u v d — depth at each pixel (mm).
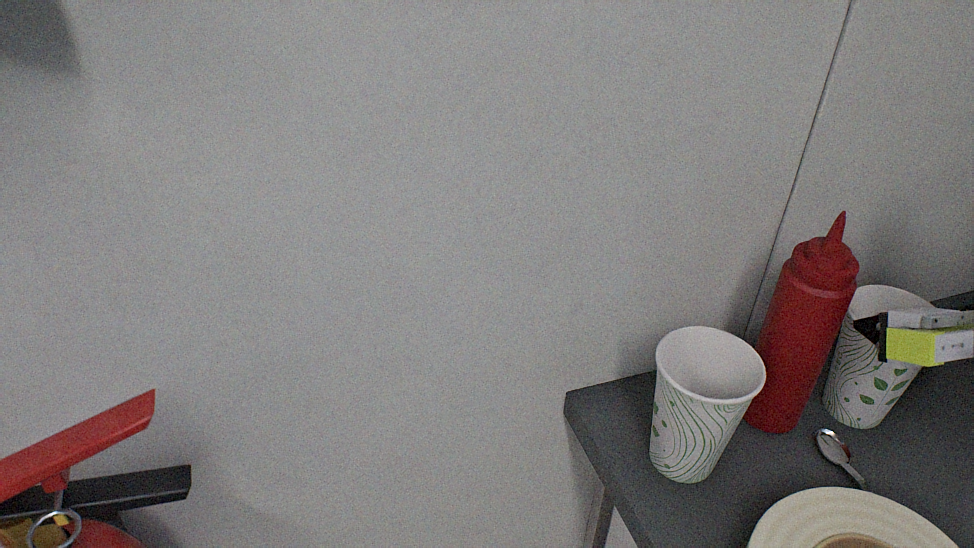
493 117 449
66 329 437
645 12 440
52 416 471
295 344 504
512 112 451
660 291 599
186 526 579
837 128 555
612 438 594
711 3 452
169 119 383
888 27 511
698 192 546
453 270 512
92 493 411
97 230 406
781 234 609
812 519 486
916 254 695
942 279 740
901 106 565
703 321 643
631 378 651
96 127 373
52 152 372
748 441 594
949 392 645
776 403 578
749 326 674
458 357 566
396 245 483
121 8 344
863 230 644
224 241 438
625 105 476
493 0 404
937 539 472
